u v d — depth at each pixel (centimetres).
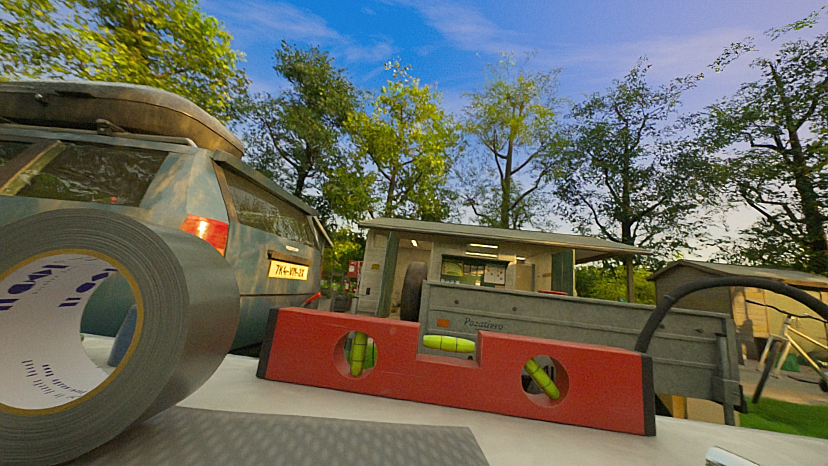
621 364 18.6
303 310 21.1
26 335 11.4
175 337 10.6
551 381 19.3
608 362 18.7
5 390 10.0
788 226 1122.2
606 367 18.6
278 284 191.1
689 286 85.7
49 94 172.2
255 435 12.8
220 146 203.4
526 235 747.9
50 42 997.2
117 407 9.9
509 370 18.9
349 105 1606.8
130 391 10.1
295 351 20.0
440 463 12.3
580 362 18.8
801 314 663.4
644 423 17.8
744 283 80.3
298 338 20.2
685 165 1139.5
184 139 162.2
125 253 10.9
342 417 15.7
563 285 614.4
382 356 19.6
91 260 12.1
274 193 212.9
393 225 700.1
